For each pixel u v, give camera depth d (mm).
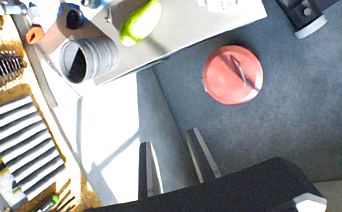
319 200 65
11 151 564
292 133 1301
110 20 553
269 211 60
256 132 1420
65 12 613
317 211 67
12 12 654
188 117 1616
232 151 1562
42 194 636
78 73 566
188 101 1563
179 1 455
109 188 959
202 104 1524
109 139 1050
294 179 67
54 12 632
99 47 517
